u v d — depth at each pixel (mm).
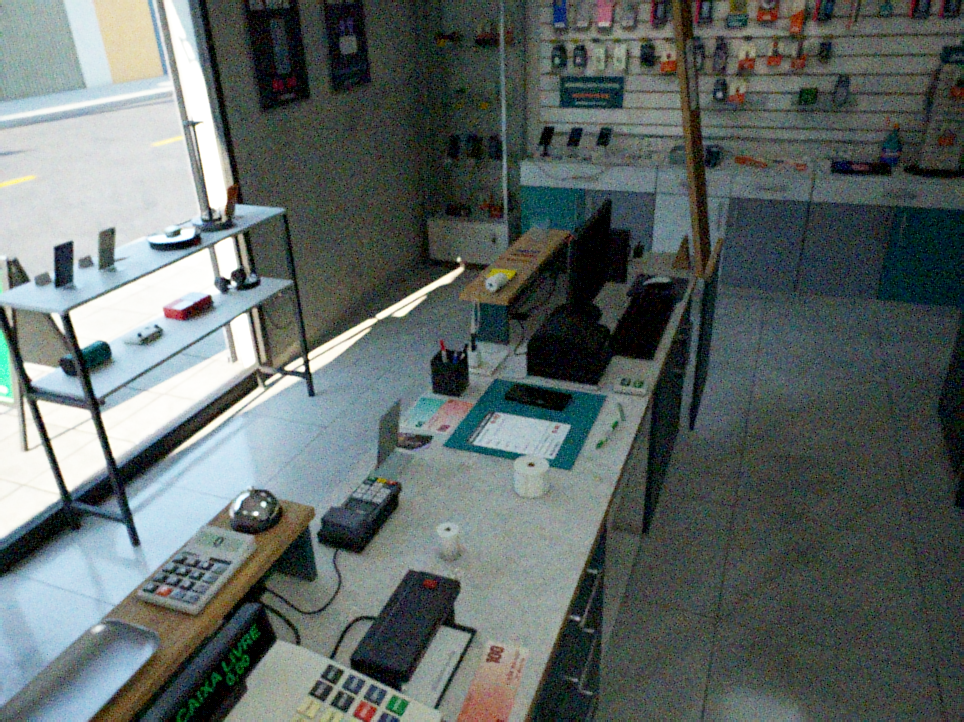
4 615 2506
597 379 1924
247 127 3553
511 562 1361
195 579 1114
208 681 870
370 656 1051
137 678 977
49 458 2738
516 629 1221
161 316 3142
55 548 2798
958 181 3973
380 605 1279
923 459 3097
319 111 4071
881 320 4317
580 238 2046
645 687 2158
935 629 2310
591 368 1914
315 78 3997
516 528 1445
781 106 4484
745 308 4543
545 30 4790
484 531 1441
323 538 1411
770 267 4518
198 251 2870
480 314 2160
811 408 3485
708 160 4439
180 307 3078
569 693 1561
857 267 4338
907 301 4319
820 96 4387
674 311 2344
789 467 3081
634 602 2449
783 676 2175
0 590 2612
